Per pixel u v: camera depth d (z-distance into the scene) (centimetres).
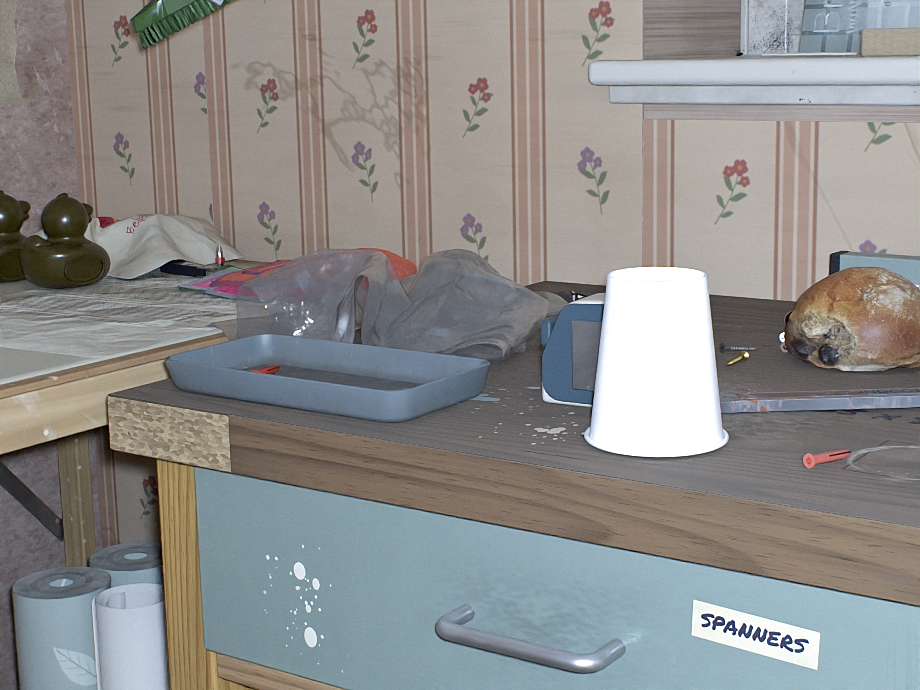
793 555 74.1
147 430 99.2
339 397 92.4
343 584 95.2
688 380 82.4
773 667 78.9
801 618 77.5
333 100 155.9
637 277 86.9
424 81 149.0
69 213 144.2
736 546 75.8
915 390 92.5
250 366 106.9
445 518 89.7
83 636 139.5
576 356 93.3
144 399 99.1
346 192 157.0
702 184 133.8
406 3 148.7
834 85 124.7
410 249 153.5
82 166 179.2
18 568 178.6
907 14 139.1
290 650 98.9
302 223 161.1
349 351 104.6
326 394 92.9
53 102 176.4
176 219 160.7
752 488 76.8
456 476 85.1
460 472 84.9
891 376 101.0
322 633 97.0
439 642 91.5
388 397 90.2
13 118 172.1
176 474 102.7
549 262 144.3
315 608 97.0
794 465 80.7
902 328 100.6
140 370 112.9
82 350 115.4
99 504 187.8
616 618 83.9
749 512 75.0
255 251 165.7
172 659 106.1
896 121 123.3
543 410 93.8
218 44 163.7
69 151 179.0
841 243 127.5
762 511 74.6
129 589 140.4
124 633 134.6
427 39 148.0
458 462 84.9
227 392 98.0
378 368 103.1
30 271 143.2
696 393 82.7
